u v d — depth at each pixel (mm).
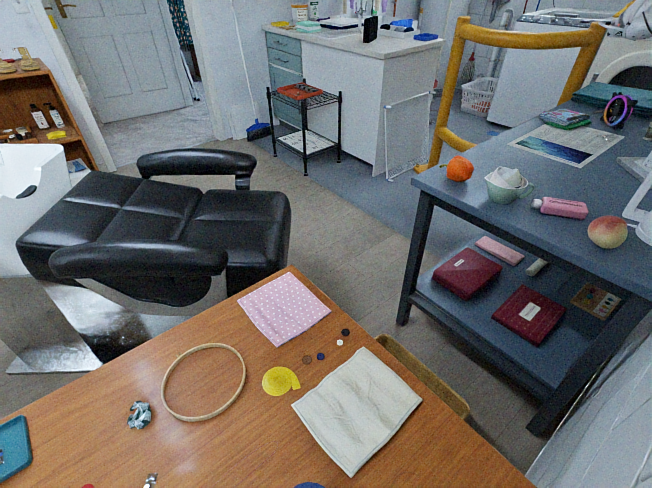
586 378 1063
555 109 1715
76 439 623
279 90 2781
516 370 1289
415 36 2561
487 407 1409
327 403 655
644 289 824
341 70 2648
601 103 1705
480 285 1520
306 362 727
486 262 1630
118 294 1211
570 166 1270
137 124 3762
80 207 1245
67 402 673
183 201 1391
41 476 581
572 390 1118
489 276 1560
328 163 3048
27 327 1439
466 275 1566
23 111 2426
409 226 2336
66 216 1195
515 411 1397
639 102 1662
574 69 2051
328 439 612
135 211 1299
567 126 1529
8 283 1278
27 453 595
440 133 2590
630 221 1013
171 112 4043
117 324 1714
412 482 566
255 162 1503
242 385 686
